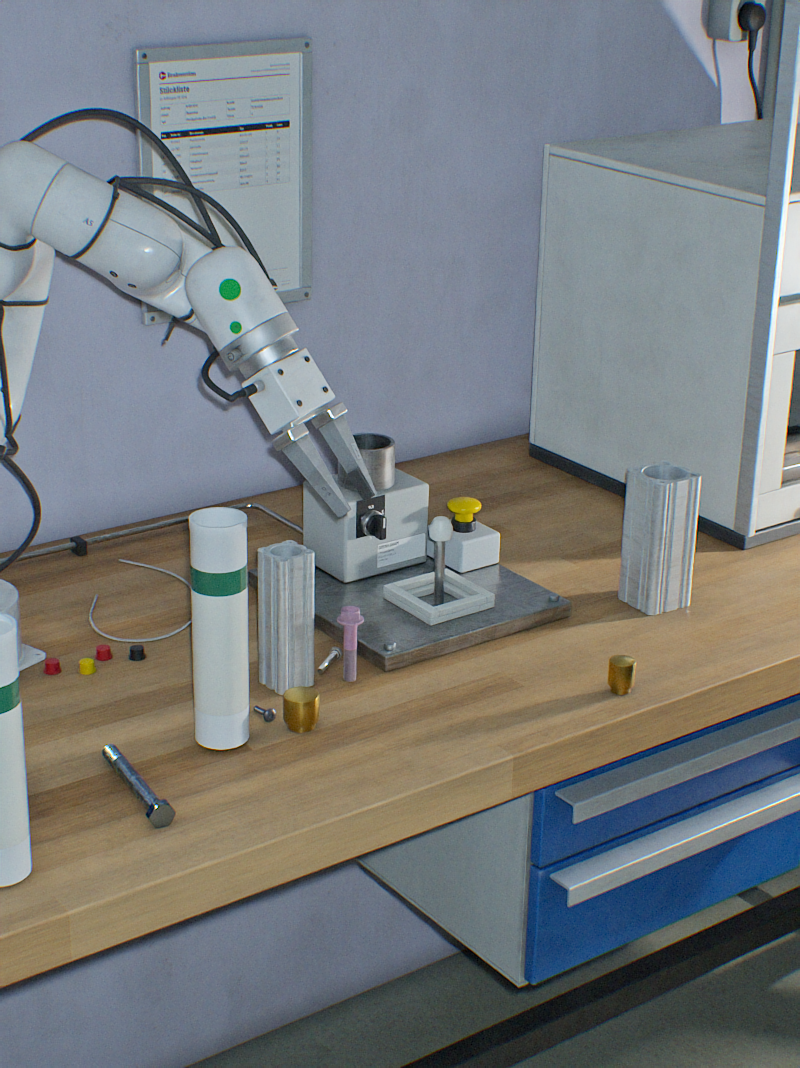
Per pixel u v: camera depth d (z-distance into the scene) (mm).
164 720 1818
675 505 2037
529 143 2504
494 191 2495
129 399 2256
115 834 1617
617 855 2020
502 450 2595
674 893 2128
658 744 1894
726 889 2188
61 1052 2529
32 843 1601
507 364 2611
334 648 1950
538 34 2453
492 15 2397
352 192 2355
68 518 2259
